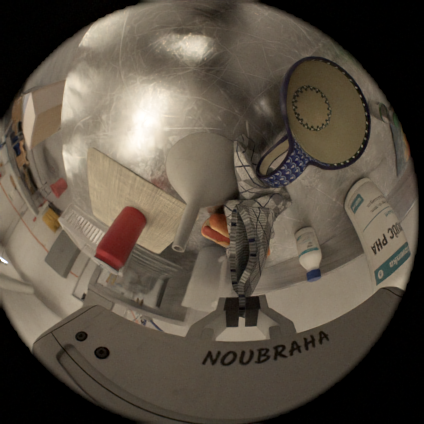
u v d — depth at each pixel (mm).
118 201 283
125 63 77
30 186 2097
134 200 267
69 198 2134
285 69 63
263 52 55
